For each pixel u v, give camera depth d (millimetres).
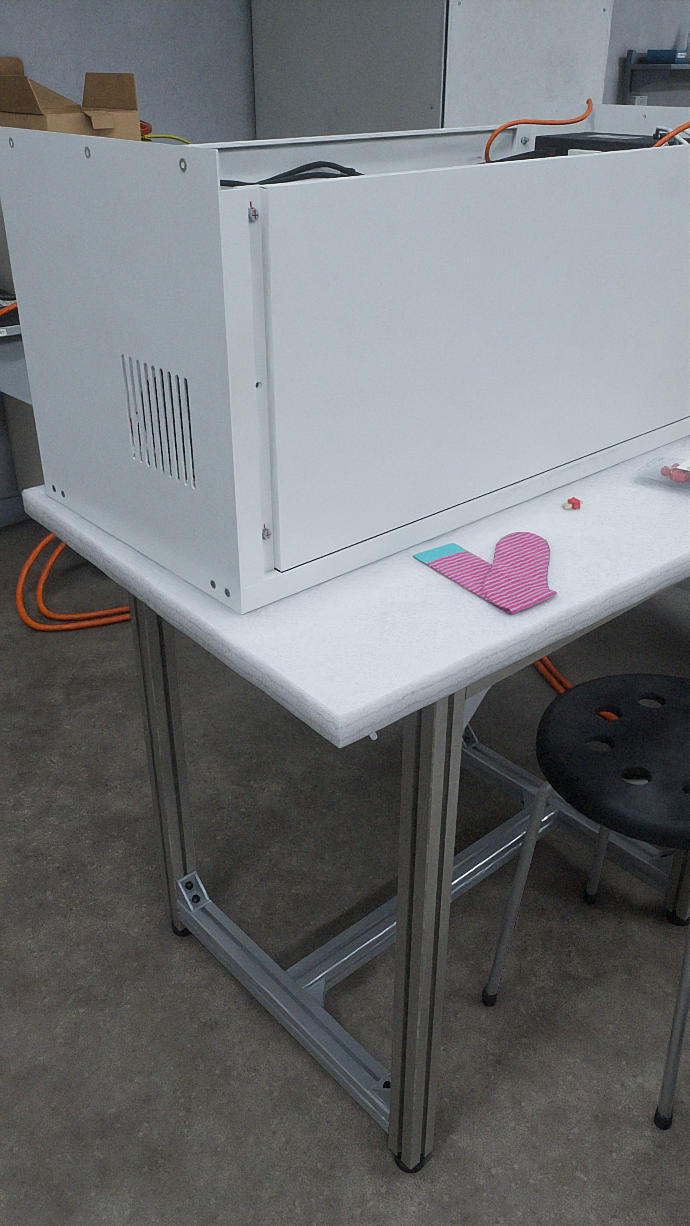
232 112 2920
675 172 1072
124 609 2437
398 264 857
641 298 1116
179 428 864
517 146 1404
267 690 825
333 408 868
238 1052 1369
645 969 1492
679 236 1121
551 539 1024
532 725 2035
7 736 2004
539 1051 1370
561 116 1385
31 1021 1413
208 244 746
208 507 870
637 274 1095
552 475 1128
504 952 1384
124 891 1633
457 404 975
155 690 1318
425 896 985
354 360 864
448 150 1338
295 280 791
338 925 1568
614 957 1512
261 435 839
